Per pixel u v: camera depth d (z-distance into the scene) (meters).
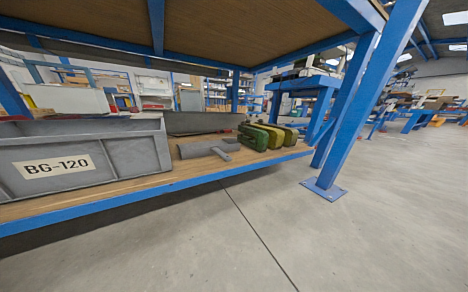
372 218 0.439
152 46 0.790
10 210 0.222
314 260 0.312
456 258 0.327
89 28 0.616
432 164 0.910
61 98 2.382
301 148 0.615
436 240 0.371
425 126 3.044
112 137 0.267
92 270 0.279
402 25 0.327
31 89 2.184
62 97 2.383
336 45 0.618
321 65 1.118
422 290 0.266
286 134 0.607
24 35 0.610
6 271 0.273
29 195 0.247
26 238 0.338
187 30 0.603
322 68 1.082
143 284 0.261
